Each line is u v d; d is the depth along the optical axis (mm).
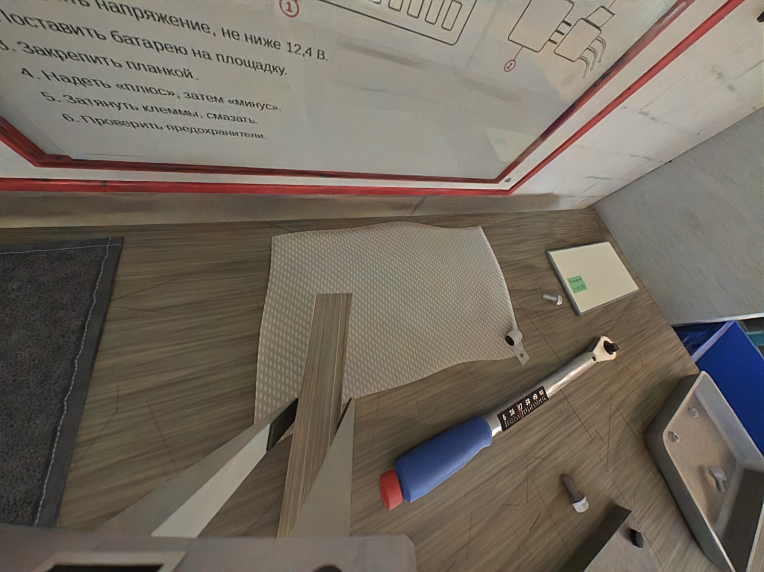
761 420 567
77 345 159
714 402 353
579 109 262
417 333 257
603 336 338
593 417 283
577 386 297
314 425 114
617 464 264
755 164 429
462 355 263
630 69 227
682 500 256
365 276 268
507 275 348
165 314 189
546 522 211
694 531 248
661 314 443
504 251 371
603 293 400
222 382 181
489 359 272
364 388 214
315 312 139
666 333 420
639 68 229
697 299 502
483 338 283
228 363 188
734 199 453
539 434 250
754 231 432
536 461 235
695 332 595
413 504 186
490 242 369
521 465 229
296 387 196
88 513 129
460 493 200
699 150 495
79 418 144
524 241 401
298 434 110
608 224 655
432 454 188
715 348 643
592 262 432
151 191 210
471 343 274
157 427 157
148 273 197
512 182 382
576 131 298
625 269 462
